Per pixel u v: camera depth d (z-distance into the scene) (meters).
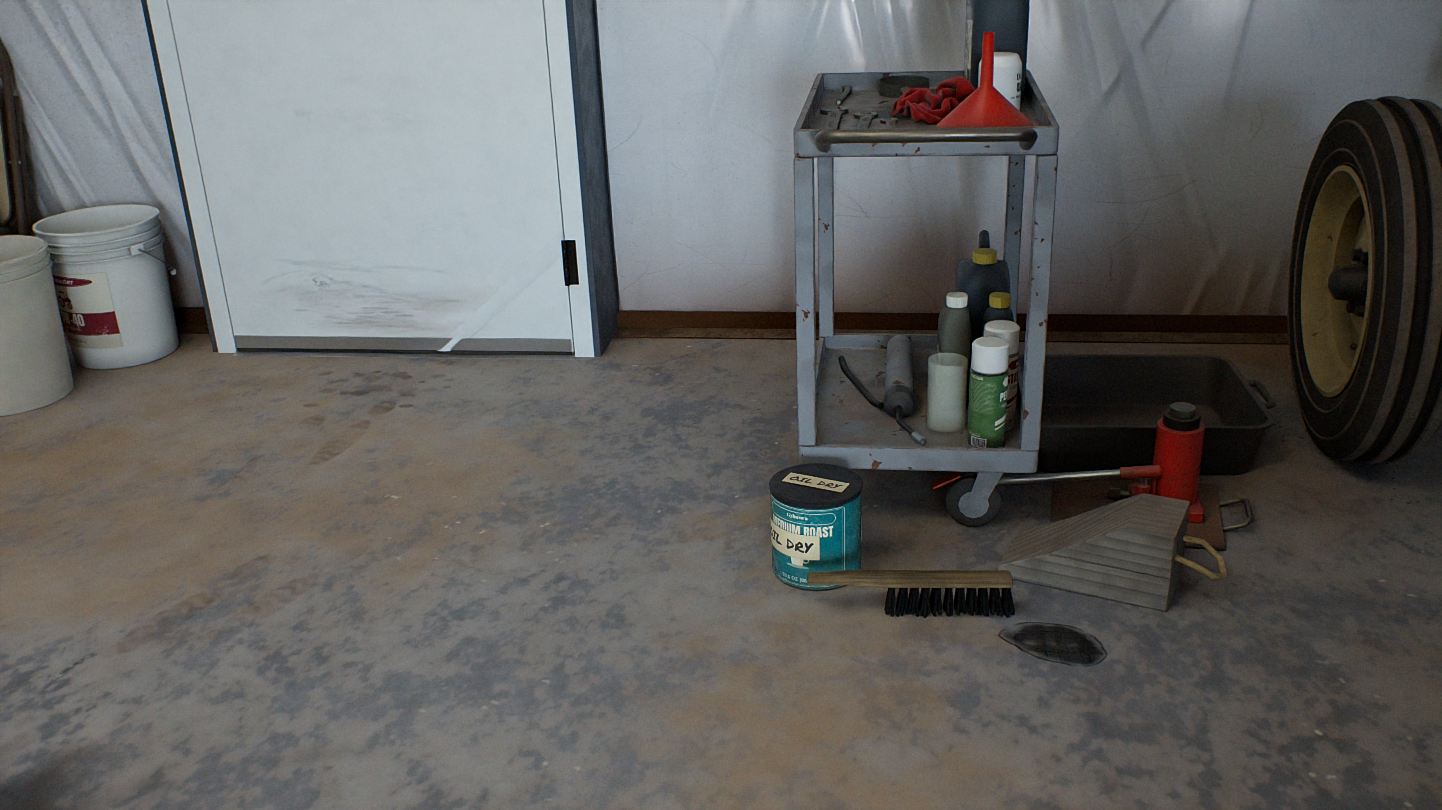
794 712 1.879
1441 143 2.230
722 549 2.332
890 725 1.842
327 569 2.322
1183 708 1.851
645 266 3.381
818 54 3.094
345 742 1.856
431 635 2.107
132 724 1.916
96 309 3.259
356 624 2.147
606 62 3.174
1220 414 2.757
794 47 3.095
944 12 3.020
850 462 2.297
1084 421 2.775
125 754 1.850
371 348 3.345
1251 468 2.548
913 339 2.808
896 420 2.393
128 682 2.017
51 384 3.113
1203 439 2.481
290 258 3.280
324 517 2.512
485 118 3.065
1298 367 2.691
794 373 3.115
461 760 1.807
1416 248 2.154
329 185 3.187
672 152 3.239
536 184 3.112
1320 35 2.925
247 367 3.305
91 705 1.964
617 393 3.042
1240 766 1.730
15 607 2.243
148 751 1.854
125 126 3.416
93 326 3.278
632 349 3.315
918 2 3.017
